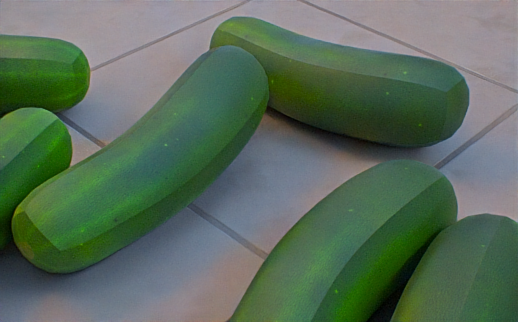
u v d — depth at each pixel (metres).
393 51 0.501
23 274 0.344
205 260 0.351
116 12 0.540
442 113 0.383
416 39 0.514
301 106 0.412
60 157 0.360
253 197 0.386
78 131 0.429
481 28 0.527
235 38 0.435
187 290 0.337
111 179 0.330
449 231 0.307
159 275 0.344
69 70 0.412
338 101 0.398
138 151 0.343
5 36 0.425
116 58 0.491
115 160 0.337
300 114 0.417
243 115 0.374
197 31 0.520
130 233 0.334
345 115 0.399
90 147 0.417
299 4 0.552
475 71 0.482
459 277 0.275
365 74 0.392
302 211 0.378
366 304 0.295
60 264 0.319
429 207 0.322
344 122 0.402
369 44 0.508
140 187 0.335
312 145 0.420
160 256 0.353
